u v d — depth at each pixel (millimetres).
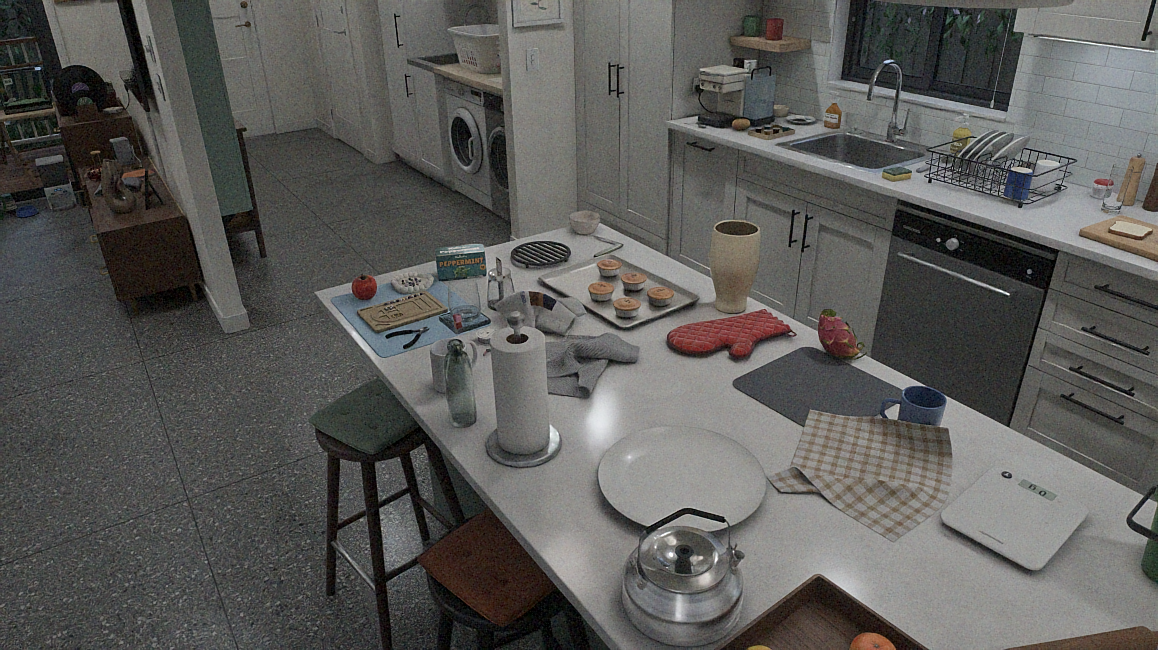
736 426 1570
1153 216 2569
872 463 1453
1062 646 1035
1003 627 1113
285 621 2291
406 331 1937
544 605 1493
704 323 1903
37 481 2885
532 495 1398
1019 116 2987
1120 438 2445
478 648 1520
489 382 1737
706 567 1108
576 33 4294
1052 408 2614
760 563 1240
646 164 4107
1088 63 2726
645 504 1361
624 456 1469
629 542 1289
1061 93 2832
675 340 1837
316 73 7290
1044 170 2710
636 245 2423
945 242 2761
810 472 1435
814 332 1908
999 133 2850
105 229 3847
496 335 1434
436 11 5720
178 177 3910
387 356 1846
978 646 1086
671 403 1648
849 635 1106
